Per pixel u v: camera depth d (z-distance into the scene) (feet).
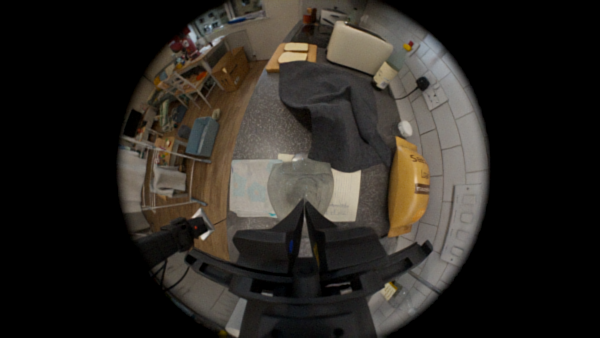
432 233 0.478
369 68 1.013
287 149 0.952
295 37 1.221
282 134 0.967
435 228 0.466
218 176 3.734
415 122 0.846
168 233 0.305
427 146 0.706
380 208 0.931
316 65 1.011
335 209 0.910
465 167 0.260
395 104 1.122
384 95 1.125
